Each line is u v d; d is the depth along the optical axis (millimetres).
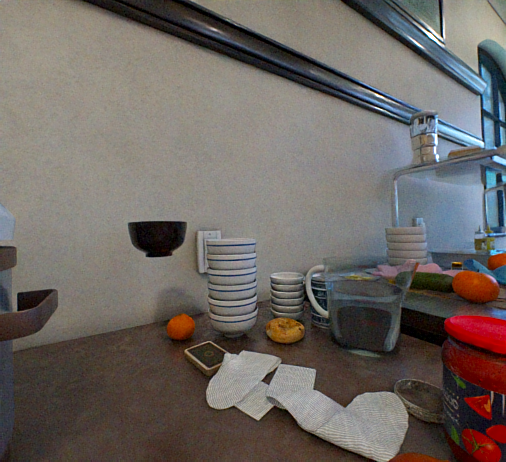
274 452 248
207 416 299
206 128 716
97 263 567
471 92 1809
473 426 205
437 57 1452
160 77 652
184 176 679
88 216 560
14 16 503
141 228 414
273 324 519
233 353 453
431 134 1058
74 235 545
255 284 523
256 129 807
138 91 623
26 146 508
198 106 706
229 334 505
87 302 554
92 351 475
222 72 749
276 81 857
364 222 1093
